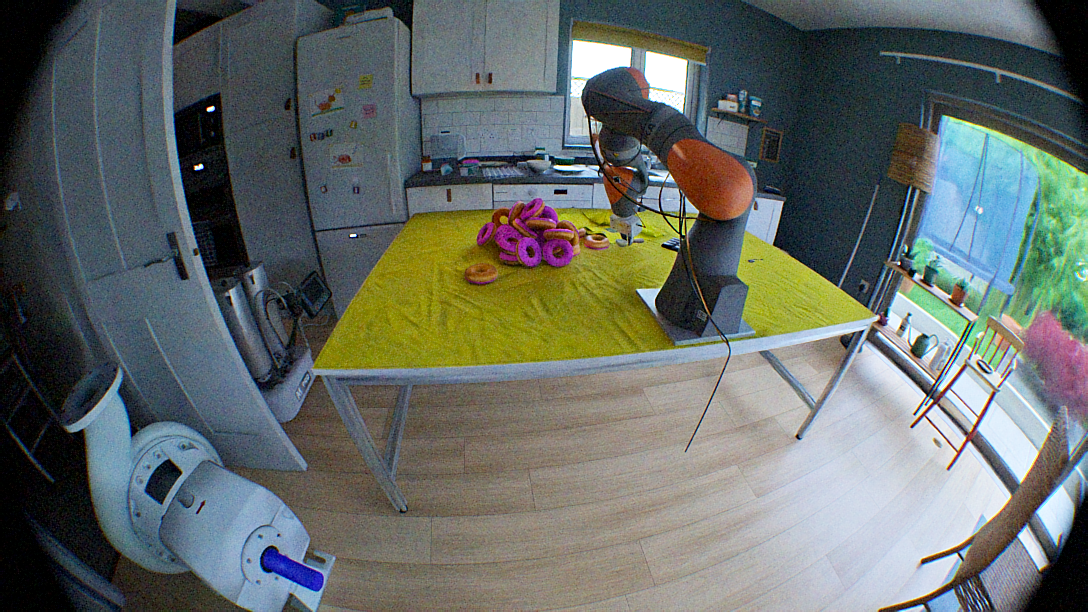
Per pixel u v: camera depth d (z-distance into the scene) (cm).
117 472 29.2
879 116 154.4
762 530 94.2
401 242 134.5
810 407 125.3
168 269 56.8
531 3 155.0
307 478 105.5
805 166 247.7
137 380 66.2
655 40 204.9
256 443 94.3
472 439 136.8
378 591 73.7
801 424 139.3
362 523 94.8
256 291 117.5
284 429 124.3
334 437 127.0
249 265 117.2
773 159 262.4
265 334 126.4
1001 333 74.1
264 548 48.5
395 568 82.5
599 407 156.7
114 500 24.7
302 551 64.7
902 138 122.7
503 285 103.0
